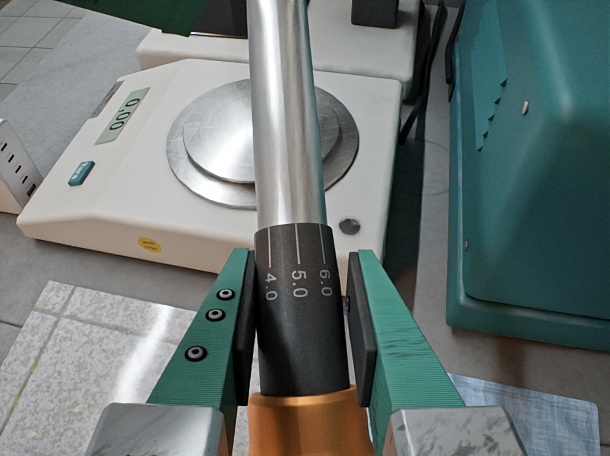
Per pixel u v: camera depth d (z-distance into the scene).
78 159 0.383
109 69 0.535
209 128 0.354
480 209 0.269
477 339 0.323
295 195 0.101
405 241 0.376
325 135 0.347
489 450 0.056
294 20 0.113
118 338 0.325
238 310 0.087
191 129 0.354
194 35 0.502
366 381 0.082
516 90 0.226
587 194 0.200
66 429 0.285
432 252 0.370
